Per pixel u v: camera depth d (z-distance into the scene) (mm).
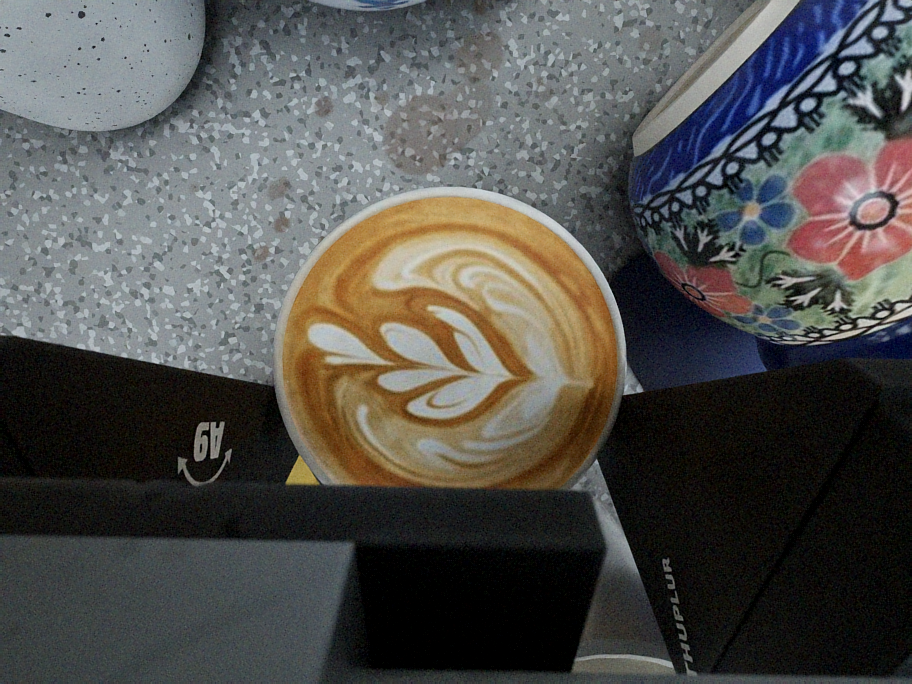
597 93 164
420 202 102
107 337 168
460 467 110
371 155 163
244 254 166
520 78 162
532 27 160
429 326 105
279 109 160
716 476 68
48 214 162
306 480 158
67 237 163
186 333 169
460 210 102
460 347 106
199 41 145
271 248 166
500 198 101
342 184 164
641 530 95
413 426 108
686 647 75
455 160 165
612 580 106
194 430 75
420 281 104
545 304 106
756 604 59
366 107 161
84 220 163
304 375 106
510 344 107
